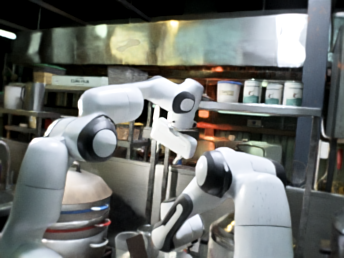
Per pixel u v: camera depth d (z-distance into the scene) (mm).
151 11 5170
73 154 727
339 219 958
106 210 1502
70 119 770
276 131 4219
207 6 3980
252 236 543
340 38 1367
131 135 1874
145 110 7894
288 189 1422
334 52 1681
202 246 1439
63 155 696
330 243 1009
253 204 564
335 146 1398
